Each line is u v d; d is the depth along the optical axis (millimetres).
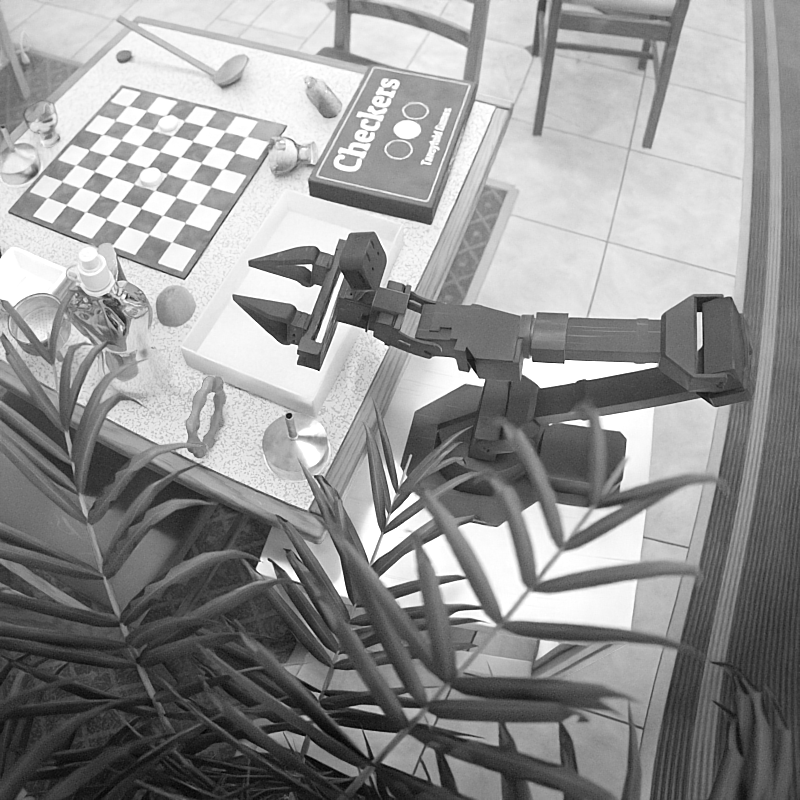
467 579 275
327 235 1058
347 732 1060
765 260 1851
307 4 2929
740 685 334
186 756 492
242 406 858
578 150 2235
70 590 1282
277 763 586
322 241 1049
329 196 1103
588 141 2263
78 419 842
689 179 2111
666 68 2042
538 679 241
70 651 424
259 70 1366
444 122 1179
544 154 2231
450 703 277
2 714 245
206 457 806
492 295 1851
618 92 2437
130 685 1128
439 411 976
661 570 232
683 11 1913
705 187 2081
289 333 751
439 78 1265
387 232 1034
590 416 258
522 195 2108
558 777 228
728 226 1958
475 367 732
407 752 1025
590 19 2029
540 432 938
